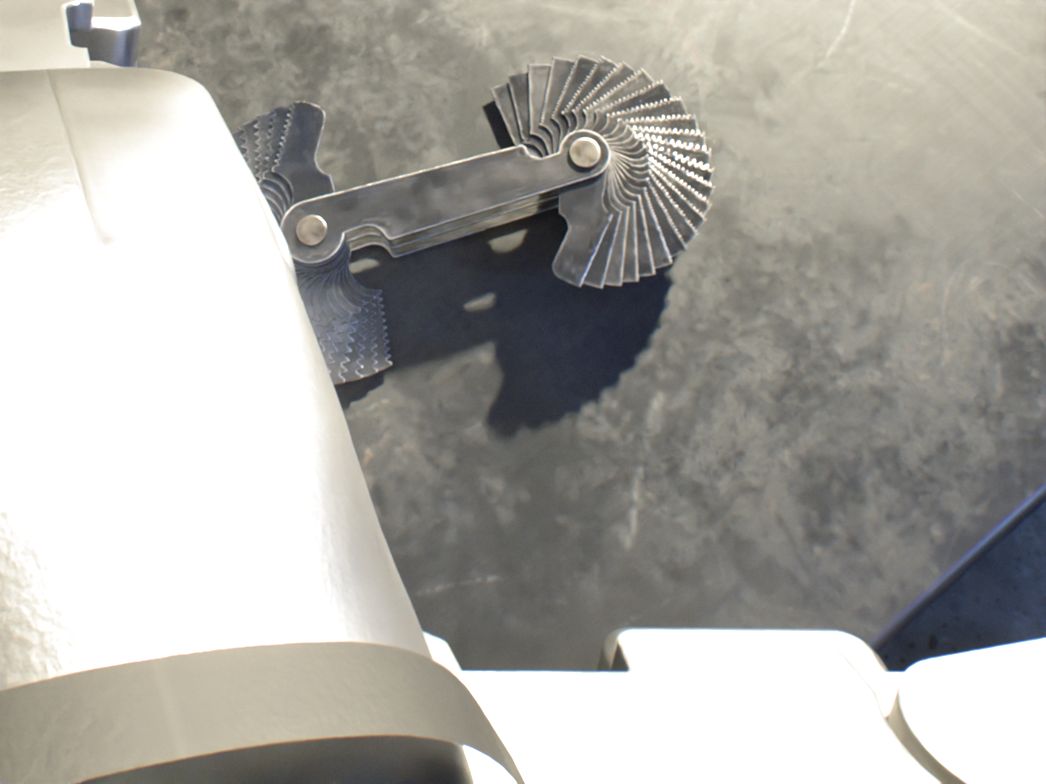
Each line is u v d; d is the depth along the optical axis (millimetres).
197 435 80
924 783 91
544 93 275
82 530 73
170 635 71
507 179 254
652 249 250
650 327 257
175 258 92
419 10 289
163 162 102
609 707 94
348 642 69
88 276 88
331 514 80
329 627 74
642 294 259
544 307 260
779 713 95
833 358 251
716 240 262
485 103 279
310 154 261
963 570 235
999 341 250
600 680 96
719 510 242
